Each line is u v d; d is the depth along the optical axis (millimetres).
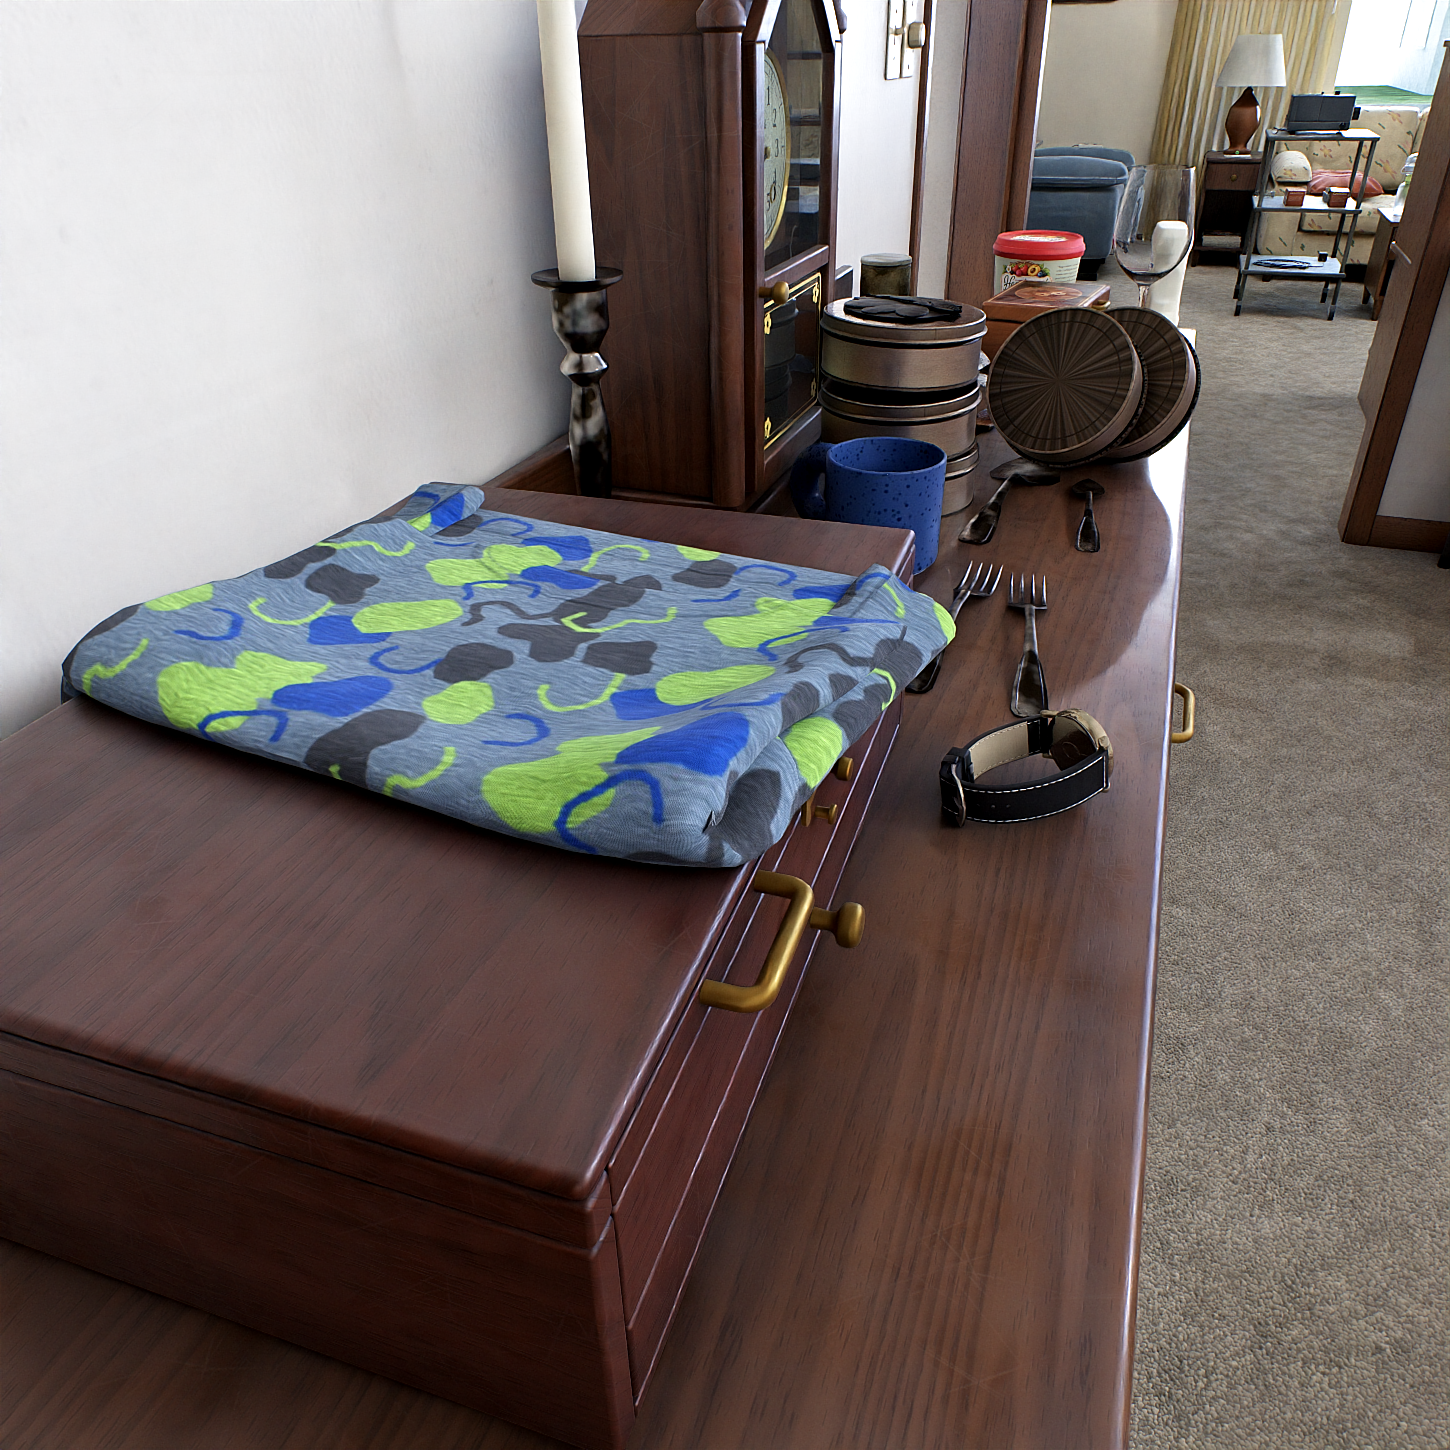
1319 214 6066
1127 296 6062
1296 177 6017
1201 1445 1102
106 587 529
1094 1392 315
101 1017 285
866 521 772
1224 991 1628
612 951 302
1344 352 4905
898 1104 402
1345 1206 1324
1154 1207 1327
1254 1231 1299
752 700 361
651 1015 282
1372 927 1739
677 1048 290
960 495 902
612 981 292
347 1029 280
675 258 754
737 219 721
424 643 442
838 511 784
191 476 566
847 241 1616
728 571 515
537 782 340
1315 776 2098
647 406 814
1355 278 6396
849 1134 392
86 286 493
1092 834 537
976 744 562
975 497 940
